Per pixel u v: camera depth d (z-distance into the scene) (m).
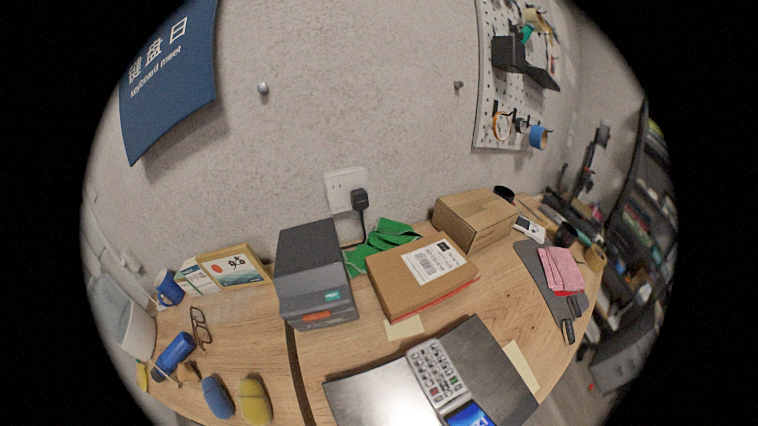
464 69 0.254
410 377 0.176
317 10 0.108
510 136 0.401
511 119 0.359
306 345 0.241
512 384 0.131
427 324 0.270
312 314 0.218
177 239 0.234
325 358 0.225
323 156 0.302
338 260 0.258
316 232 0.310
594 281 0.230
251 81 0.159
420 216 0.503
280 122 0.230
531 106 0.343
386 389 0.165
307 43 0.153
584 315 0.178
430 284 0.268
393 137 0.326
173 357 0.101
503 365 0.161
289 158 0.277
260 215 0.319
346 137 0.295
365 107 0.268
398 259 0.314
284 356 0.219
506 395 0.120
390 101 0.274
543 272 0.309
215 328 0.227
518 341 0.207
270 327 0.259
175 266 0.260
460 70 0.255
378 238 0.382
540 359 0.161
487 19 0.134
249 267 0.292
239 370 0.174
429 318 0.279
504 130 0.379
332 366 0.215
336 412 0.135
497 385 0.139
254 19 0.073
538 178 0.688
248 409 0.101
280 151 0.262
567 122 0.497
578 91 0.344
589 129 0.465
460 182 0.476
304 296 0.232
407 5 0.129
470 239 0.339
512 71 0.217
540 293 0.271
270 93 0.190
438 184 0.450
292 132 0.250
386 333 0.263
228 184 0.249
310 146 0.280
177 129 0.125
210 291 0.289
